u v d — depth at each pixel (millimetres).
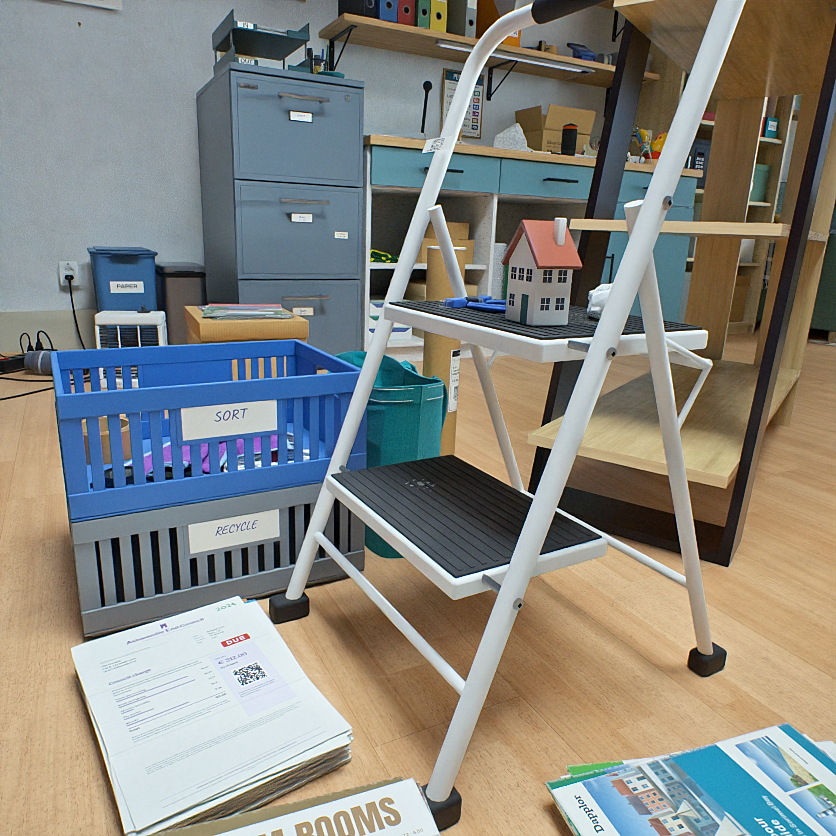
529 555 574
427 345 1220
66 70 2414
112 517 823
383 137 2384
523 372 2616
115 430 799
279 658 771
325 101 2214
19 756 666
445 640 881
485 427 1855
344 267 2443
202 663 757
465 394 2225
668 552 1153
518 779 661
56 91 2417
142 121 2568
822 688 813
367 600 969
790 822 591
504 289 3096
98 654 763
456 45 2778
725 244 1977
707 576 1075
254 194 2229
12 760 660
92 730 703
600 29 3406
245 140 2171
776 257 1908
